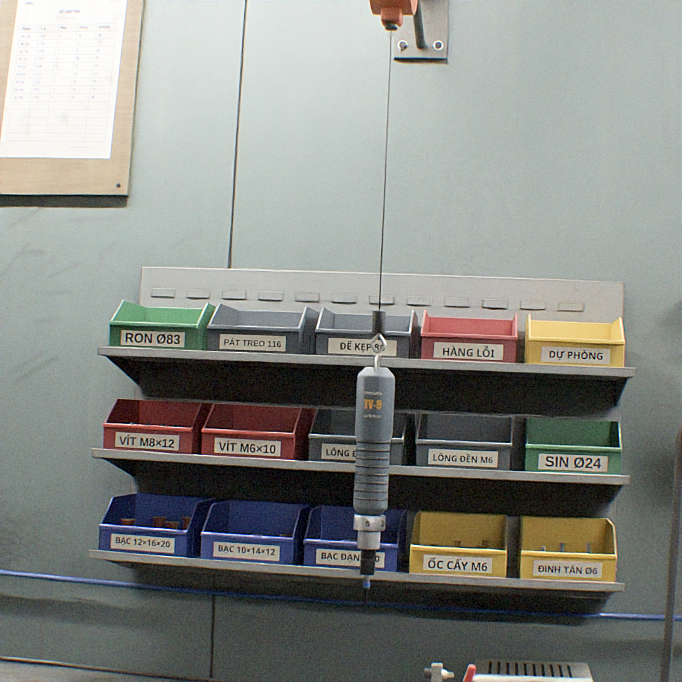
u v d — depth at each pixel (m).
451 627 1.721
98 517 1.801
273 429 1.751
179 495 1.767
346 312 1.756
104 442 1.622
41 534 1.812
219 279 1.784
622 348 1.538
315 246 1.780
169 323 1.614
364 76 1.784
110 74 1.826
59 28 1.843
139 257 1.815
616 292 1.705
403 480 1.731
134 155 1.826
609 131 1.731
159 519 1.690
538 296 1.720
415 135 1.769
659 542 1.688
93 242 1.827
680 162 1.714
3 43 1.856
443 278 1.740
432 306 1.739
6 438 1.829
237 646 1.762
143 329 1.624
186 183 1.812
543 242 1.735
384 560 1.564
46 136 1.835
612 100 1.732
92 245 1.827
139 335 1.623
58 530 1.809
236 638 1.763
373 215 1.771
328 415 1.720
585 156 1.733
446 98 1.766
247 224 1.795
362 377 1.320
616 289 1.705
